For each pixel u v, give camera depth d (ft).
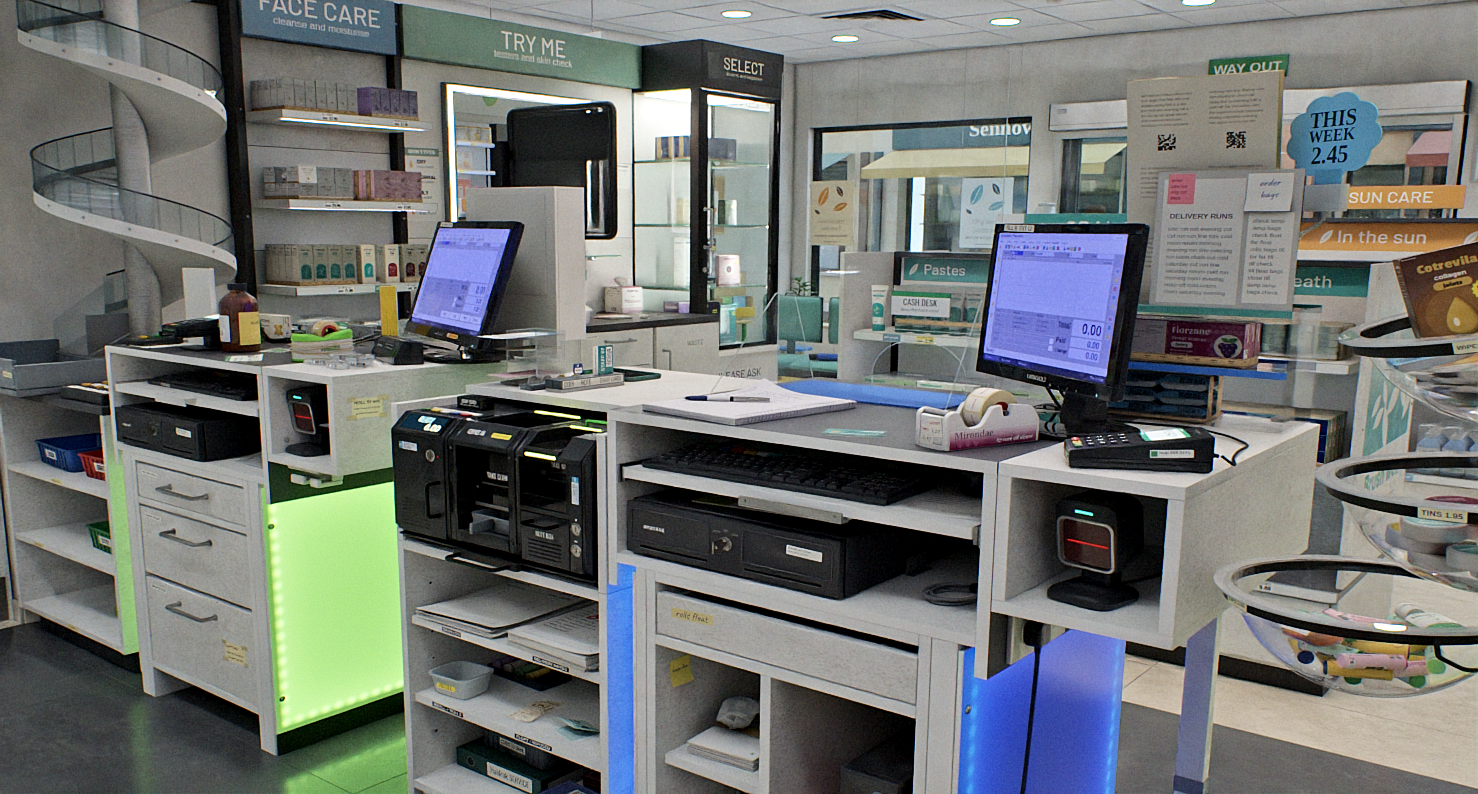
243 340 9.022
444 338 8.482
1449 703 9.948
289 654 8.738
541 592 8.131
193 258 10.837
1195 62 26.918
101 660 10.680
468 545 7.226
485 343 7.943
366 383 7.872
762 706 6.004
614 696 6.736
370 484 8.958
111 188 10.992
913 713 5.454
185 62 12.177
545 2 24.539
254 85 12.497
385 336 8.649
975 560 6.385
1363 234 15.653
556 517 6.647
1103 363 5.282
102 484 10.288
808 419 6.094
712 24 27.029
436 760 8.104
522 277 8.885
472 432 7.053
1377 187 15.543
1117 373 5.204
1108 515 4.916
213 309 9.475
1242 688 10.239
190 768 8.576
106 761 8.676
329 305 13.679
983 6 24.604
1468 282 4.219
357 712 9.274
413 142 14.275
